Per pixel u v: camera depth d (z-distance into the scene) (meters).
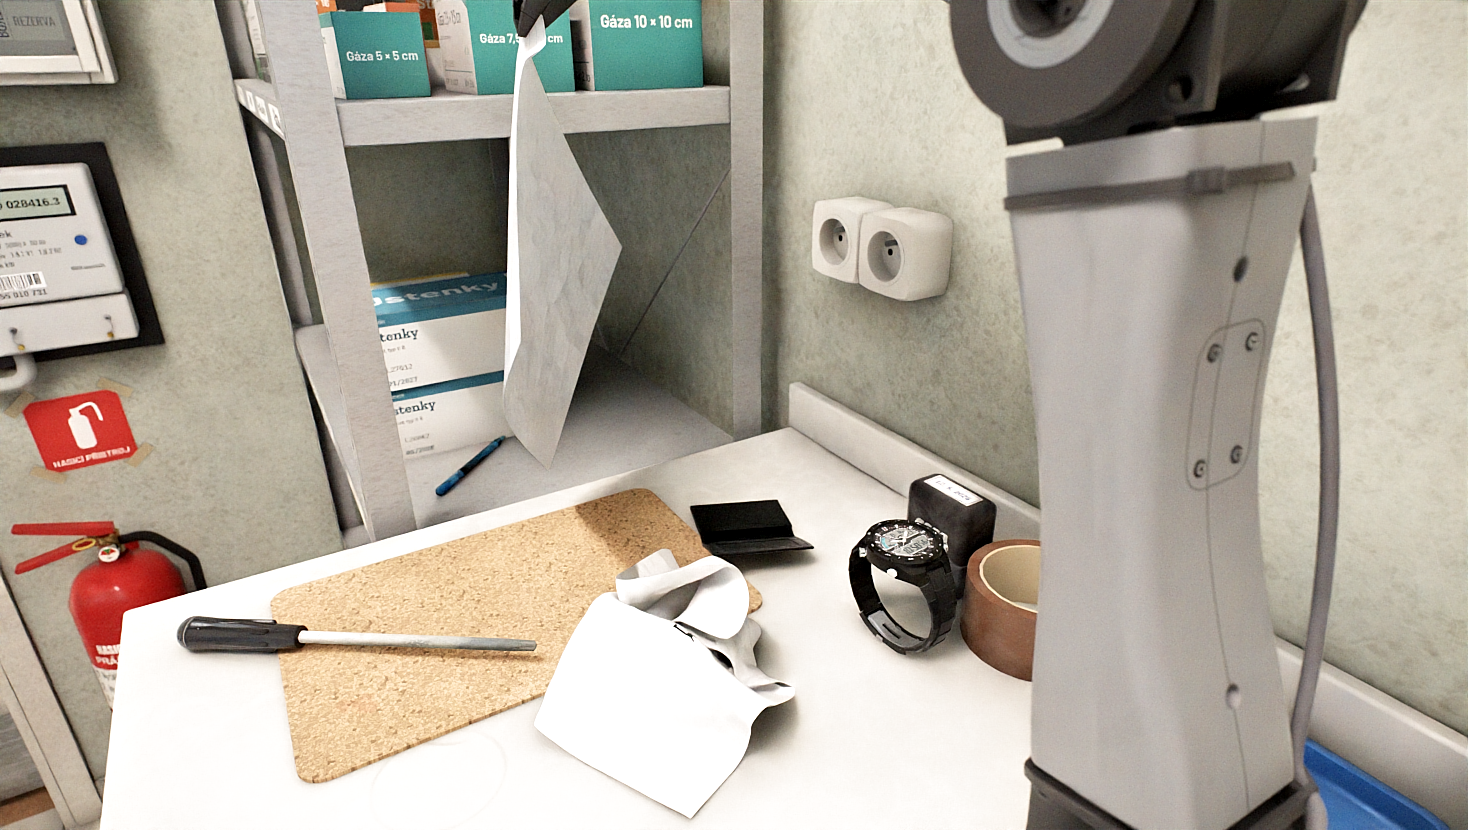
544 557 0.653
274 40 0.553
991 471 0.662
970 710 0.502
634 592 0.508
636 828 0.429
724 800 0.444
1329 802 0.435
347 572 0.637
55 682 1.388
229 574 1.476
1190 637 0.224
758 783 0.454
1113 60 0.179
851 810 0.437
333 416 1.018
